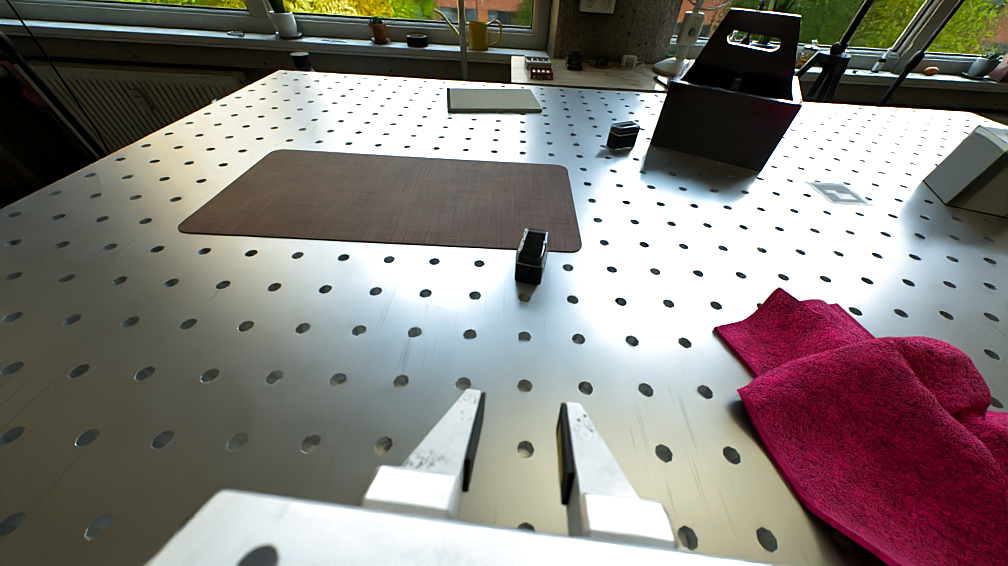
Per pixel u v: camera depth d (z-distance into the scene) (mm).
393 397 259
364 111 683
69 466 215
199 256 358
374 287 340
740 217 470
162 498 206
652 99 845
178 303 312
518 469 228
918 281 391
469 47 1600
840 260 412
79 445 227
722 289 364
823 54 1216
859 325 332
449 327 309
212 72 1636
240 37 1542
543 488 220
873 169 611
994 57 1661
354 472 221
